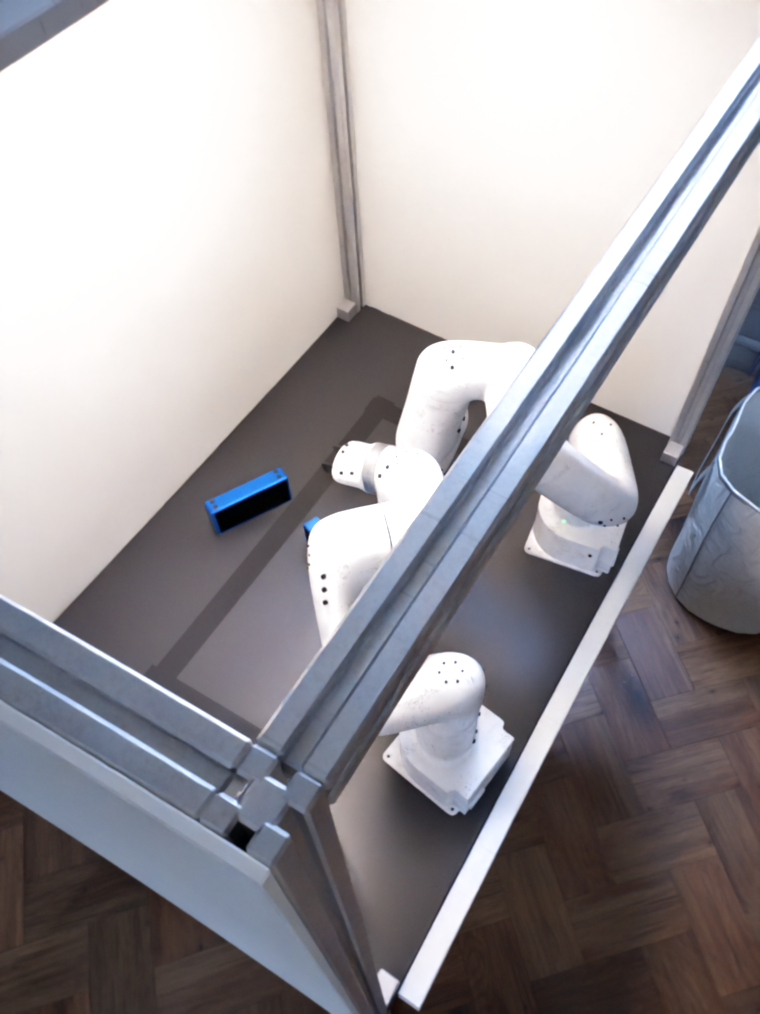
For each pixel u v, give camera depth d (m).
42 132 0.948
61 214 1.013
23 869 1.835
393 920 1.133
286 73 1.256
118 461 1.302
